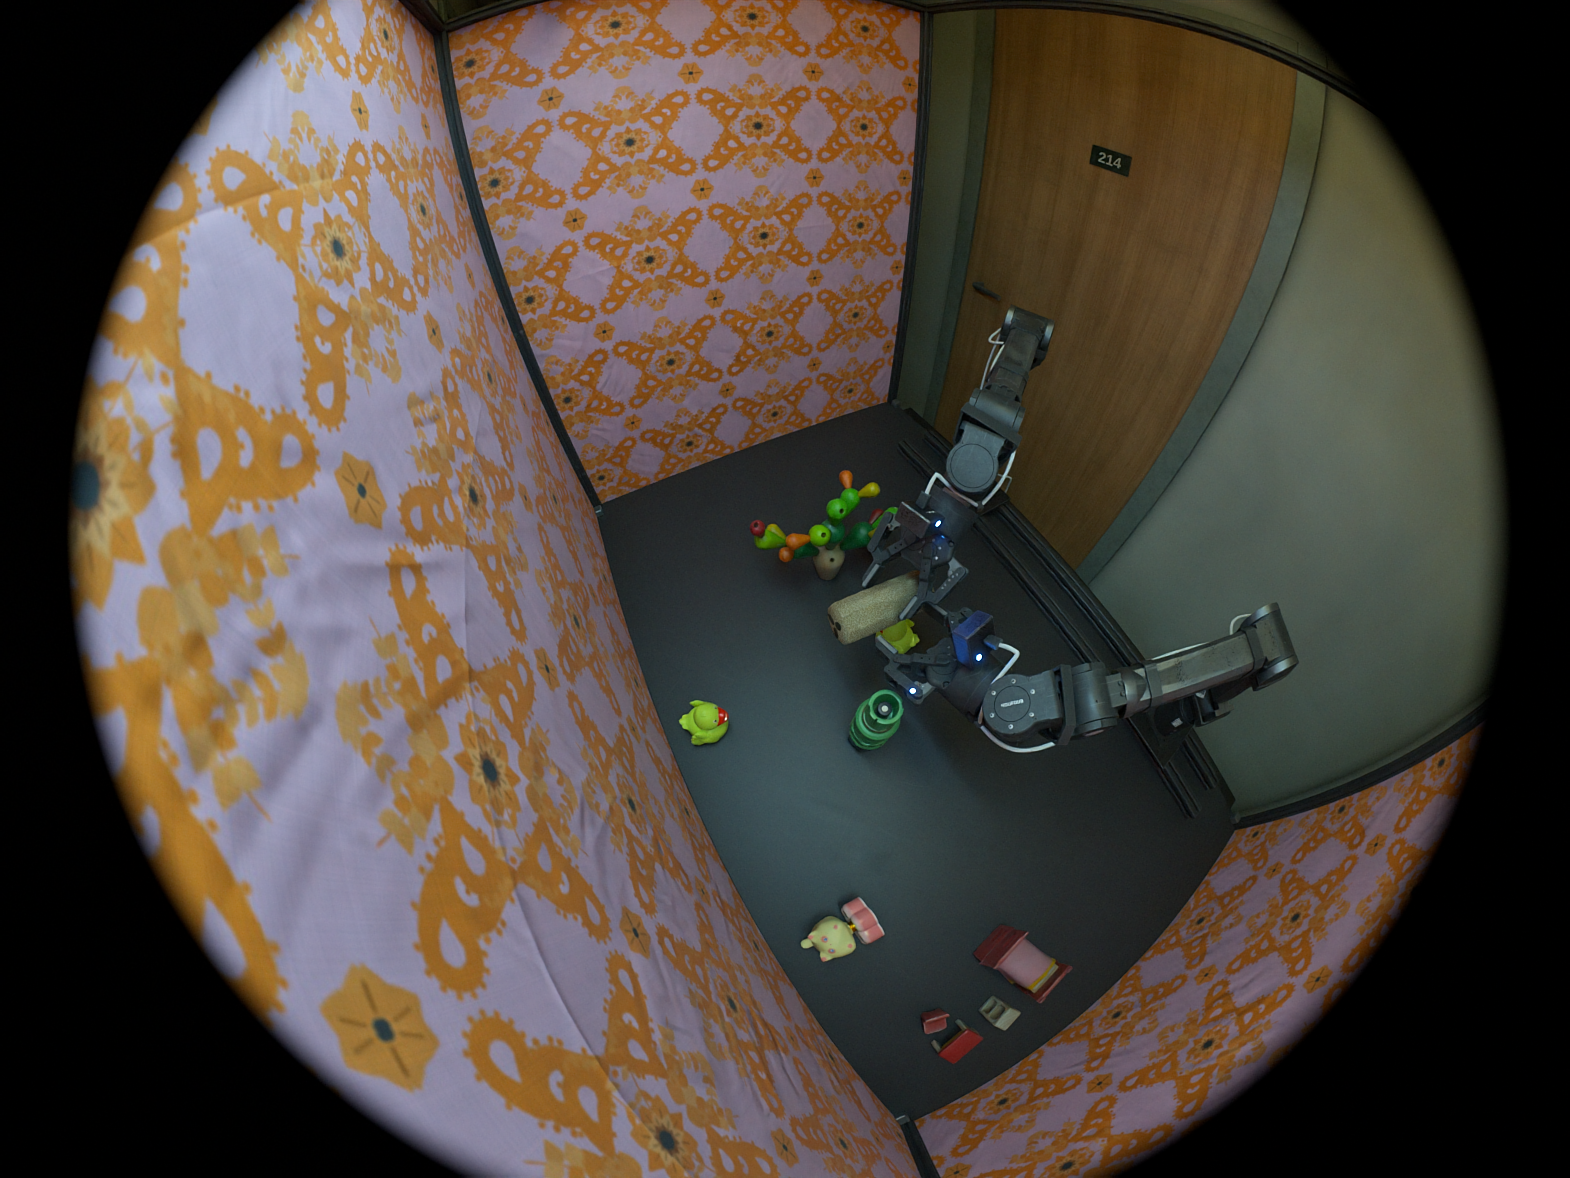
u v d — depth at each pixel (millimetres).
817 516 942
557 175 450
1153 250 644
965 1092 218
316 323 105
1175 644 992
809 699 698
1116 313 839
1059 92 567
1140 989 240
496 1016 58
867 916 419
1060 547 1383
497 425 406
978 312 1309
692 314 759
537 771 216
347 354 136
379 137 128
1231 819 420
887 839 546
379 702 110
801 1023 303
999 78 672
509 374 514
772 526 757
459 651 193
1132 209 630
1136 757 565
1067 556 1362
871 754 635
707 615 801
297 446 94
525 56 267
